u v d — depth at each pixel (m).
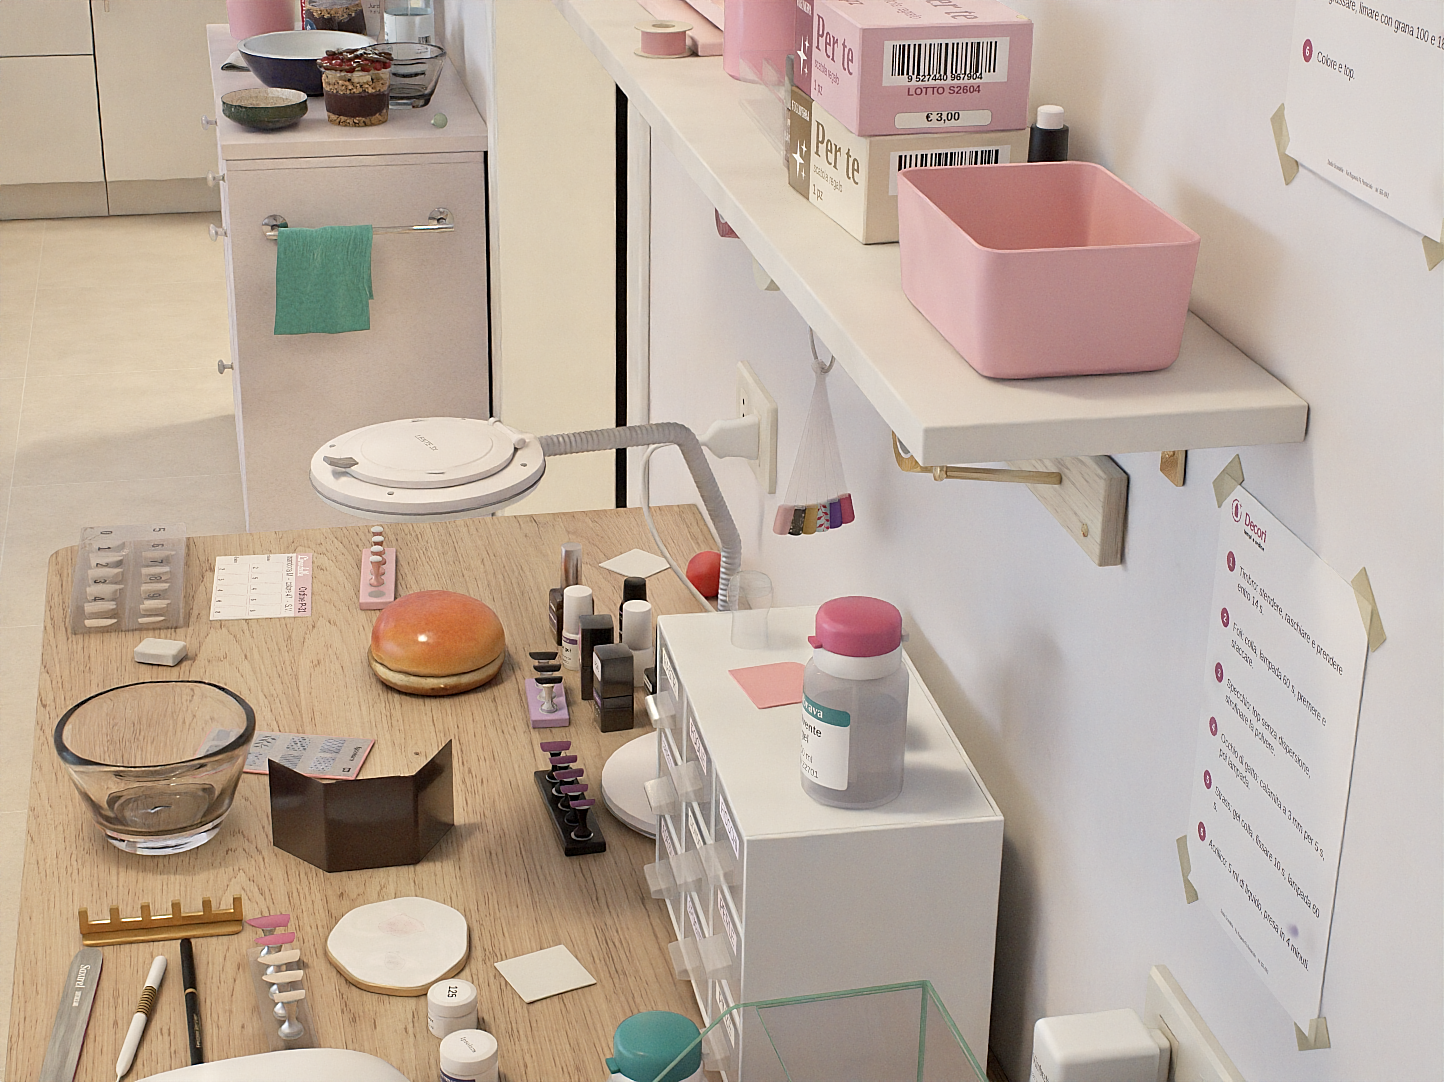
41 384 4.867
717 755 1.451
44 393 4.819
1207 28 1.107
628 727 1.909
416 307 3.794
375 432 1.612
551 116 3.599
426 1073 1.491
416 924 1.632
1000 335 1.034
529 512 3.836
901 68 1.205
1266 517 1.078
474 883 1.696
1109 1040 1.196
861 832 1.374
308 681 1.979
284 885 1.689
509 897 1.680
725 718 1.495
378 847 1.706
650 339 2.527
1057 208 1.161
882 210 1.229
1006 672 1.454
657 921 1.655
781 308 1.951
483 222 3.764
